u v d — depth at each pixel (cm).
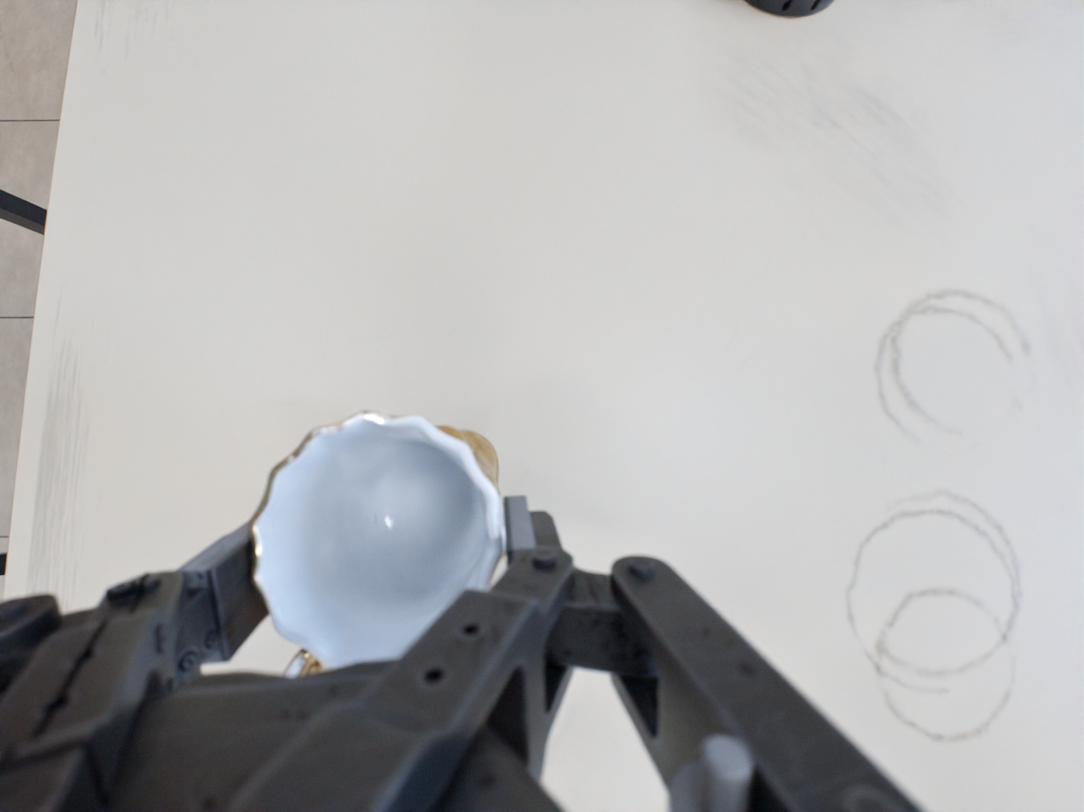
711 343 19.2
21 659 7.2
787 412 18.9
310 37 20.1
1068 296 19.9
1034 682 18.1
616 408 18.7
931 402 19.2
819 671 17.9
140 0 20.1
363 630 11.3
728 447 18.7
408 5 20.4
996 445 19.1
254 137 19.5
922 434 19.0
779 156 20.2
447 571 15.9
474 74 20.1
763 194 19.9
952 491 18.8
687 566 18.2
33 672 5.4
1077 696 18.1
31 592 17.3
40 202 95.7
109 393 18.2
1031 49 21.2
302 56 20.0
